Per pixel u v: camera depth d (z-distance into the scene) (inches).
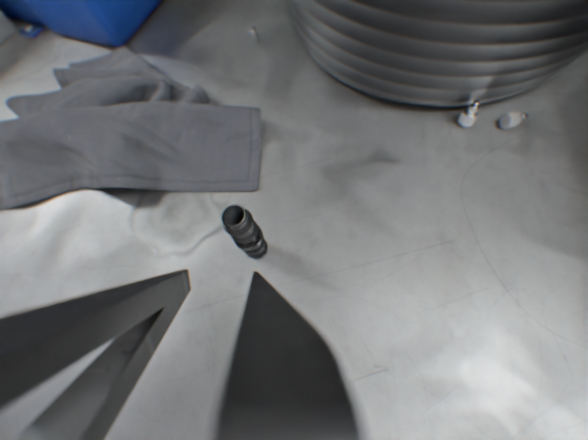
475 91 7.57
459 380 5.86
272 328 2.32
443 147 8.08
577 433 5.37
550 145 7.82
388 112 8.74
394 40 6.64
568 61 7.32
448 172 7.76
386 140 8.34
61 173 8.32
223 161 8.40
